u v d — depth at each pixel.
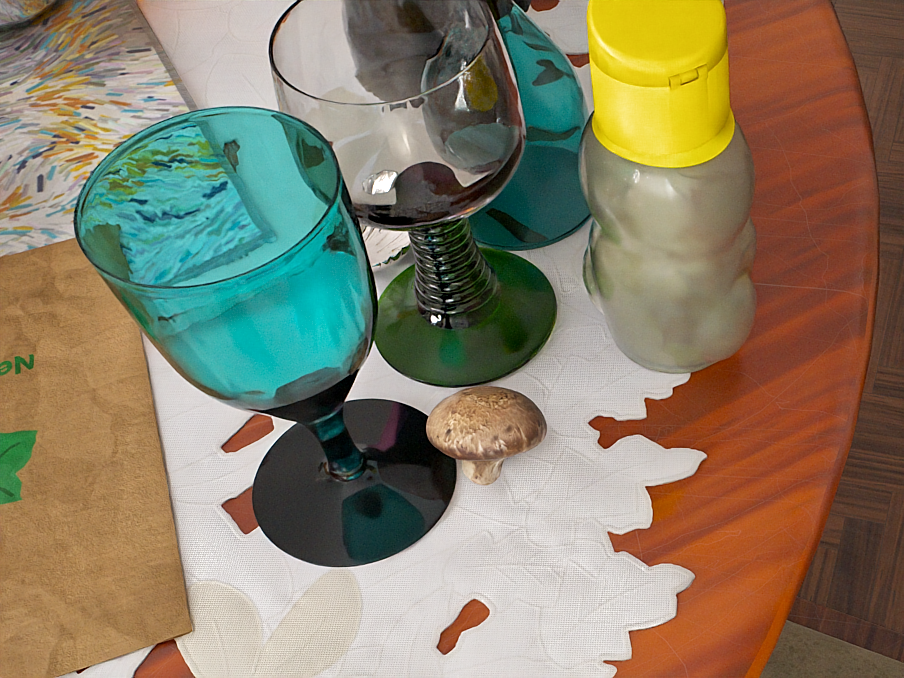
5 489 0.477
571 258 0.537
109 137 0.586
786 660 0.739
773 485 0.469
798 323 0.513
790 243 0.539
